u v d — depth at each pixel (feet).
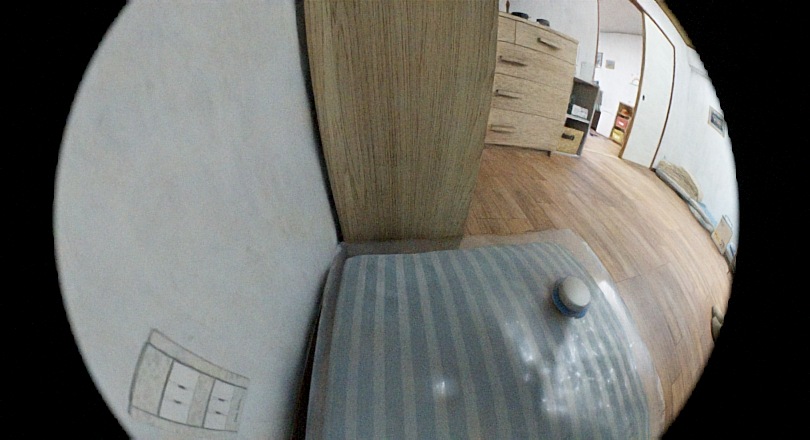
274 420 0.494
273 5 0.454
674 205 2.335
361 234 1.518
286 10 0.544
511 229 1.936
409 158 1.123
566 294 0.660
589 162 3.824
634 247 1.529
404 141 1.059
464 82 0.840
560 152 3.998
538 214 2.125
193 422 0.166
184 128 0.294
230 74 0.398
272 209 0.721
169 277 0.267
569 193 2.530
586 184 2.810
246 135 0.535
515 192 2.516
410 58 0.784
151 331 0.179
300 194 0.957
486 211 2.187
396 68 0.818
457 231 1.469
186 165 0.320
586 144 5.456
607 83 7.355
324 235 1.290
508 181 2.763
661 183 3.509
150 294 0.206
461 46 0.727
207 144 0.380
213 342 0.360
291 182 0.864
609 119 7.570
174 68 0.207
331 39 0.718
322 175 1.239
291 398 0.664
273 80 0.619
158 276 0.237
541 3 2.400
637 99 3.175
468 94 0.877
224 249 0.464
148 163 0.211
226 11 0.272
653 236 1.610
